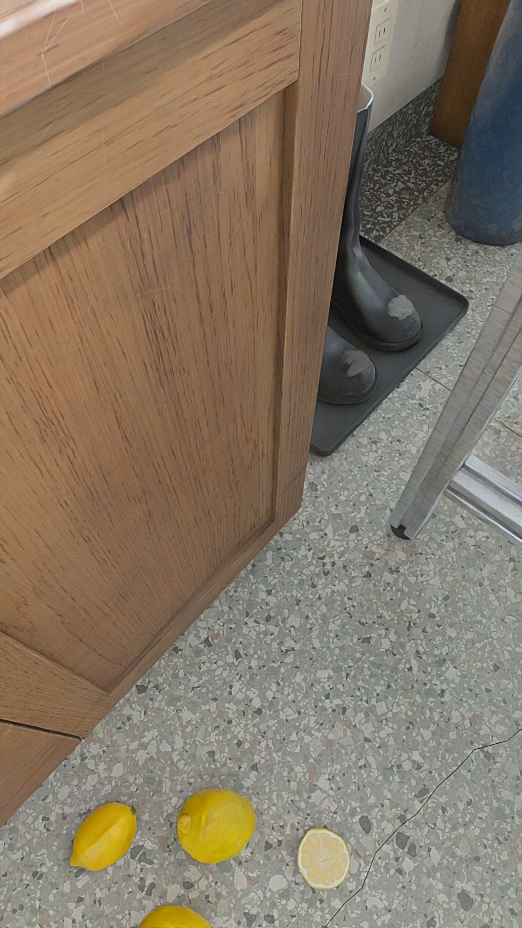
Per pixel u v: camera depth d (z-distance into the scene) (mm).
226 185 299
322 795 730
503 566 865
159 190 266
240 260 351
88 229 248
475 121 1016
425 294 1103
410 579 856
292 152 315
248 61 249
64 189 218
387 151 1277
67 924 669
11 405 277
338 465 942
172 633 710
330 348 970
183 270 315
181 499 502
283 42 258
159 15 190
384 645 813
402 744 756
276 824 715
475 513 701
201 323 360
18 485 318
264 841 707
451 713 773
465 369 544
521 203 1074
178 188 275
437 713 773
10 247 215
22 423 290
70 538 396
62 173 213
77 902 679
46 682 496
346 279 1010
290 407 547
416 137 1326
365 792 731
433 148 1308
